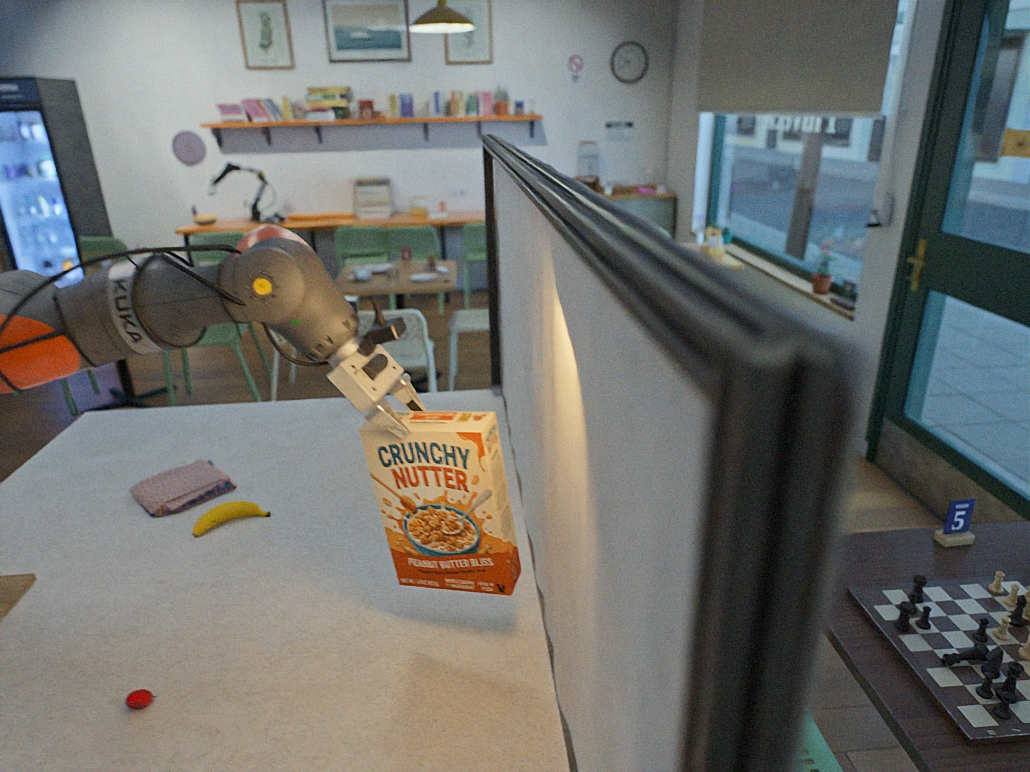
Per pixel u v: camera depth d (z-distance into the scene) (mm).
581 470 778
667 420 416
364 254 6279
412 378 4602
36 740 1026
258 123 5935
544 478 1120
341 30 5905
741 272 4891
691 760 297
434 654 1169
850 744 1922
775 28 4096
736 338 226
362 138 6248
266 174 6299
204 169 6243
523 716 1046
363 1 5837
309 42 5930
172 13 5772
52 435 3905
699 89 5431
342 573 1379
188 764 982
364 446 1067
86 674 1145
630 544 550
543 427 1095
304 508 1607
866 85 3207
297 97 6082
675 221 6366
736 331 230
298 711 1064
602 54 6143
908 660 1192
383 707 1068
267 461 1828
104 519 1583
